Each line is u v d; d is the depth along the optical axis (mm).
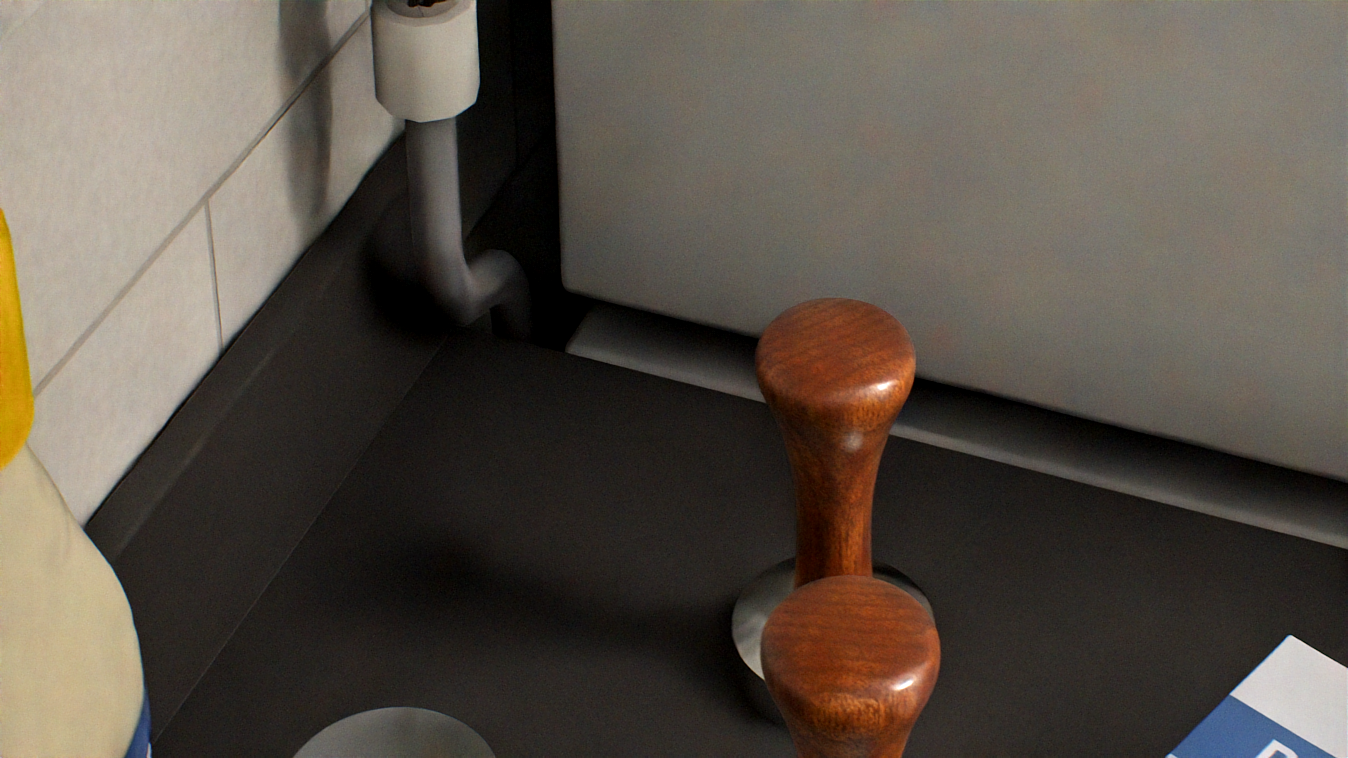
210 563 874
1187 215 904
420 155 908
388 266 954
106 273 828
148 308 852
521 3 1062
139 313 848
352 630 897
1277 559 914
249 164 895
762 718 865
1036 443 970
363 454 960
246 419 881
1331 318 900
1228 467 959
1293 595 902
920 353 961
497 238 1075
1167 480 954
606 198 982
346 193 957
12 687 616
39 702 623
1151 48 885
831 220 952
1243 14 869
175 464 851
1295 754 780
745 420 971
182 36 846
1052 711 865
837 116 935
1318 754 780
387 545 926
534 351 1001
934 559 917
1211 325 916
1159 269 915
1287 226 892
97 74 807
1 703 613
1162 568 912
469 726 865
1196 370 925
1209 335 918
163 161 847
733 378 999
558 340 1144
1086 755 852
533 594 908
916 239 943
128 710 656
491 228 1068
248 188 896
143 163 837
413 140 907
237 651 890
